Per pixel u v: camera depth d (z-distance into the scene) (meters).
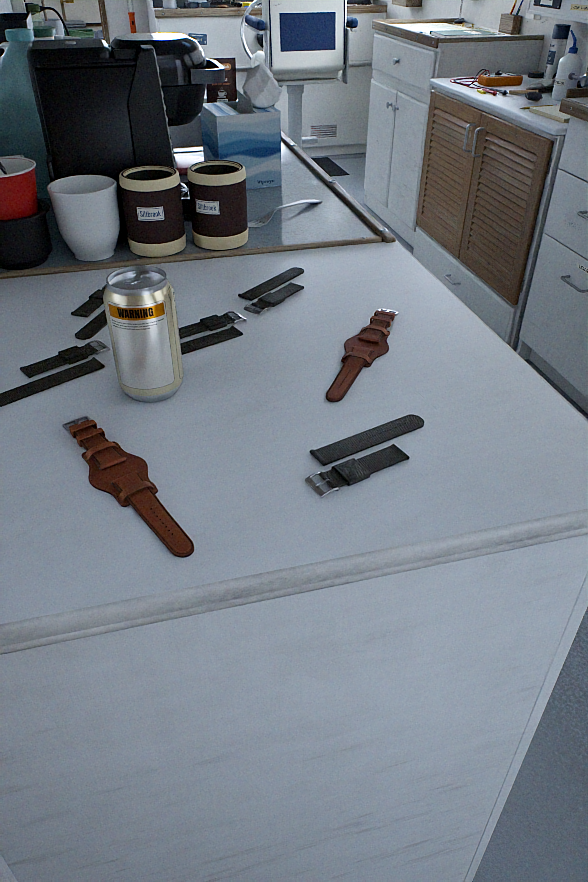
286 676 0.602
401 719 0.704
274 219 1.103
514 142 2.334
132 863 0.742
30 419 0.646
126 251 0.990
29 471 0.583
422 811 0.864
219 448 0.610
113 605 0.467
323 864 0.884
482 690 0.712
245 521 0.534
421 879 1.018
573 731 1.351
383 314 0.808
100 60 0.901
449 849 0.972
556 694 1.417
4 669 0.501
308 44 3.488
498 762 0.834
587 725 1.361
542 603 0.640
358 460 0.590
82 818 0.657
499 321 2.610
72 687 0.534
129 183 0.909
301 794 0.748
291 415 0.652
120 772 0.626
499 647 0.668
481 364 0.730
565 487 0.567
